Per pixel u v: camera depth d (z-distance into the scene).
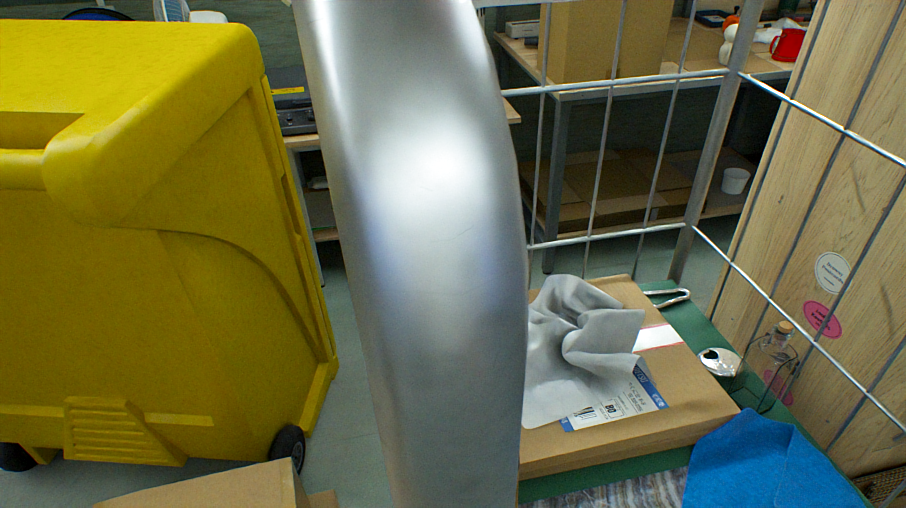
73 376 1.509
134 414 1.570
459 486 0.102
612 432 0.816
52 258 1.221
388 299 0.077
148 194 1.057
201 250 1.279
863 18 0.857
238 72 1.322
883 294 0.915
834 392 1.051
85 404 1.560
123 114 0.978
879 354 0.944
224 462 1.905
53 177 0.897
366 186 0.074
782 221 1.093
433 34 0.074
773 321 1.169
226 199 1.334
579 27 1.926
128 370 1.472
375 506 1.782
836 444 1.071
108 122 0.952
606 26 1.945
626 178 2.831
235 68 1.307
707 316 1.385
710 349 0.986
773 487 0.803
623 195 2.709
